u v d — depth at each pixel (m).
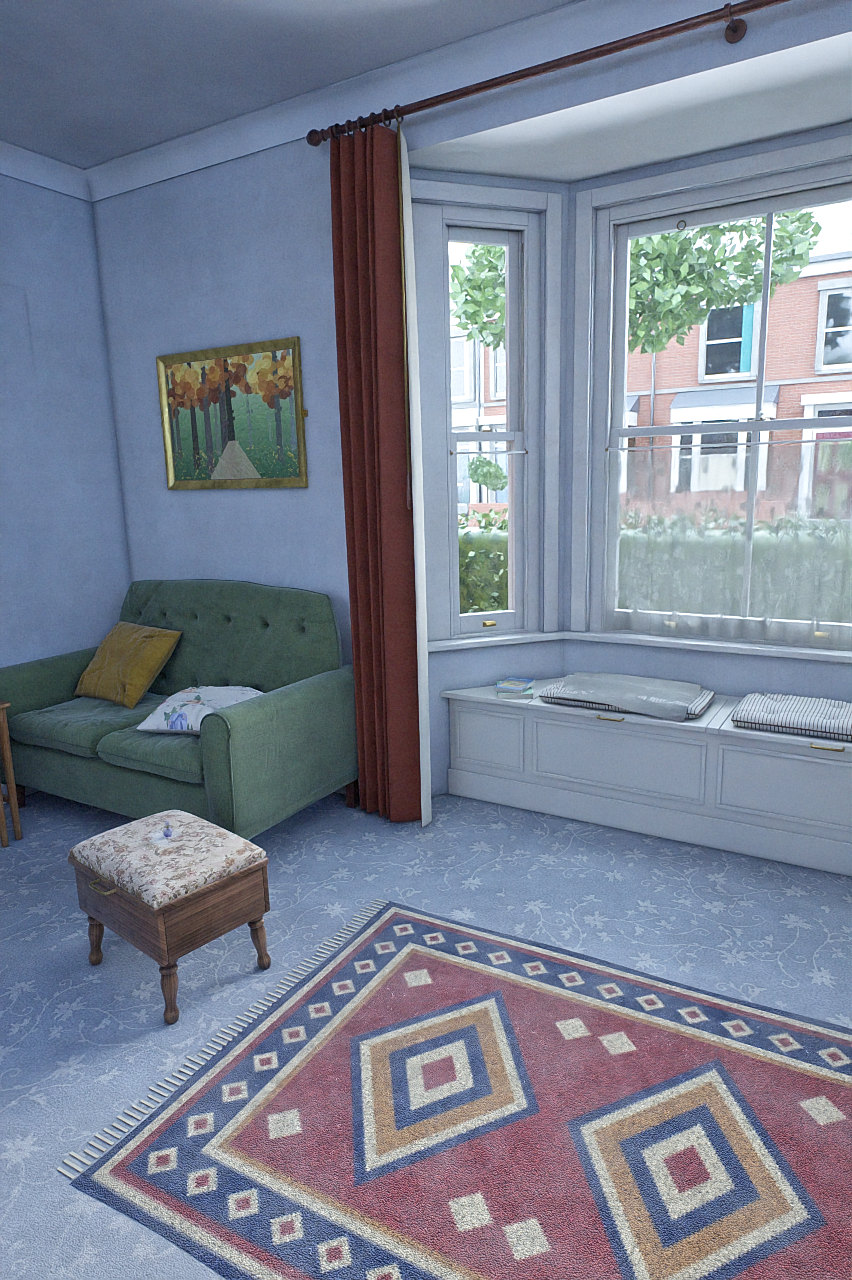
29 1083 1.758
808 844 2.597
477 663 3.243
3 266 3.145
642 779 2.862
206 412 3.335
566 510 3.240
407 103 2.618
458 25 2.327
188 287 3.260
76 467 3.494
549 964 2.128
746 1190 1.446
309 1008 1.976
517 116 2.452
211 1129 1.614
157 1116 1.652
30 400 3.288
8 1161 1.556
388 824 3.024
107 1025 1.940
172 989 1.925
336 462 3.049
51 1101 1.705
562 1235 1.370
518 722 3.078
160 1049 1.853
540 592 3.298
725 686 3.049
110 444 3.631
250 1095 1.700
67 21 2.256
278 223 2.976
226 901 2.010
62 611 3.496
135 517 3.690
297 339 3.015
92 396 3.532
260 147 2.942
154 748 2.687
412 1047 1.831
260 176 2.977
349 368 2.740
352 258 2.680
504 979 2.068
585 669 3.330
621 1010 1.938
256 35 2.352
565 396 3.149
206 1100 1.690
